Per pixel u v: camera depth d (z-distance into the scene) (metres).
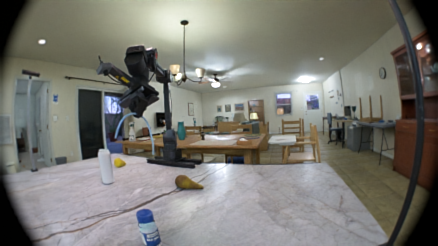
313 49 3.289
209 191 0.634
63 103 2.685
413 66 0.119
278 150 4.421
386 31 1.701
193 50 3.401
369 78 2.849
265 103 8.512
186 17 2.101
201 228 0.383
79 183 0.593
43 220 0.230
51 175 0.597
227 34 2.747
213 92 9.510
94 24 1.715
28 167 2.029
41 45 1.543
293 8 1.843
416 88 0.120
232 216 0.440
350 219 0.293
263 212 0.443
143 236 0.276
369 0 1.167
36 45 1.453
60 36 1.614
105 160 0.650
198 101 9.380
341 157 2.890
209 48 3.357
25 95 3.555
